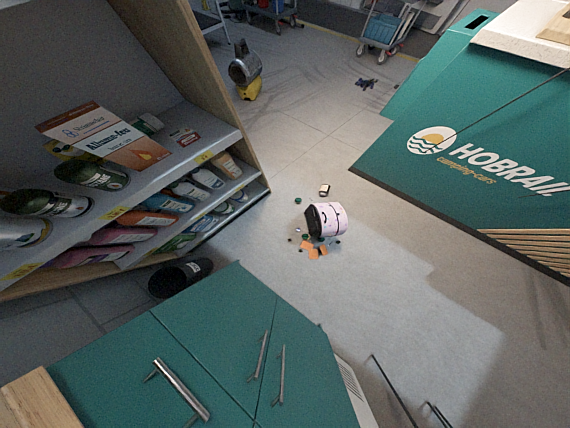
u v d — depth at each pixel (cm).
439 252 103.8
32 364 40.4
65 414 17.8
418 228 109.7
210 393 29.3
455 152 66.2
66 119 25.1
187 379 29.1
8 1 13.5
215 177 63.7
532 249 85.7
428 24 188.2
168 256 86.5
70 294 58.6
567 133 44.2
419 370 83.0
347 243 106.7
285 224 112.0
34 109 32.0
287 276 99.9
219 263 103.3
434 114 58.9
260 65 143.4
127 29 32.0
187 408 25.7
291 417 34.2
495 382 80.9
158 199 51.0
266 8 190.5
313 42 192.5
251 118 148.9
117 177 36.3
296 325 70.3
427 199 101.3
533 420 75.9
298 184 123.2
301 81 166.9
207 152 42.9
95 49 31.3
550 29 33.8
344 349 86.5
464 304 93.2
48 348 44.2
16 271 32.6
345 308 93.3
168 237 65.4
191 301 46.2
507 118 48.6
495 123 51.2
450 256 102.9
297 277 99.7
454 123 57.7
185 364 31.1
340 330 89.6
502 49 38.3
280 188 122.2
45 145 33.6
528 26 37.2
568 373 81.7
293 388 40.9
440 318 90.9
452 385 80.7
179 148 42.7
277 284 98.4
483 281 97.4
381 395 79.8
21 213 28.5
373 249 105.1
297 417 34.9
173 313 39.3
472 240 106.3
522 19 38.3
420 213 113.5
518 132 49.8
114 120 28.8
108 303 63.6
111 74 35.3
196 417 23.7
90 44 30.5
